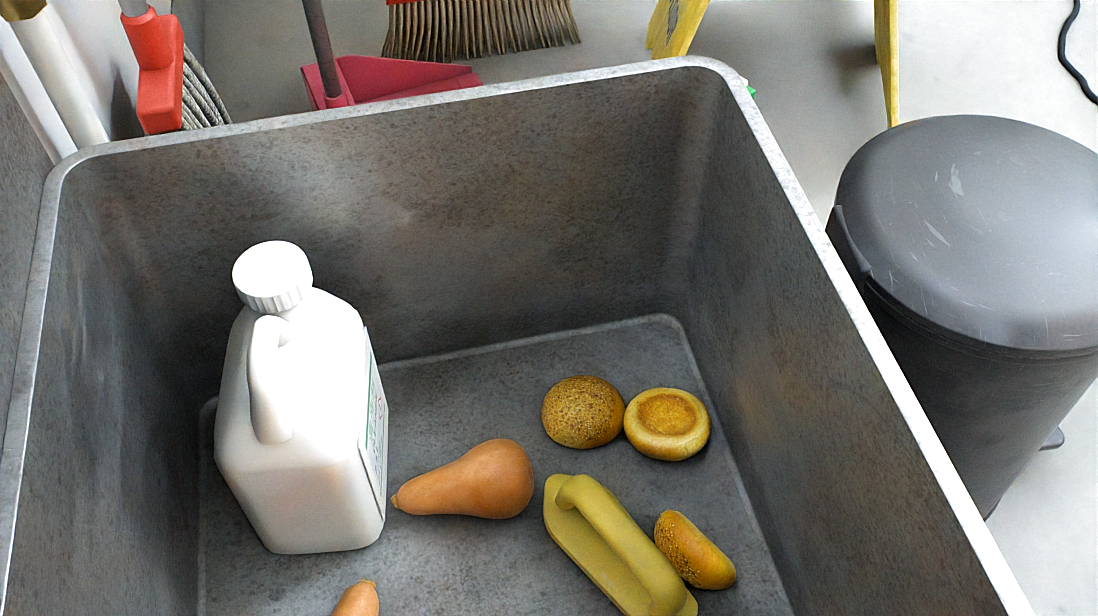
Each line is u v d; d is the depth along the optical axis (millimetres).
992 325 666
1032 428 761
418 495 786
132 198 683
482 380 895
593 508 722
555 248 828
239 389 665
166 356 800
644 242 848
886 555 565
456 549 791
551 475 833
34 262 587
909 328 703
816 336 609
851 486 597
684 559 722
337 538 761
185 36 1335
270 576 779
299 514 723
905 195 724
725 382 823
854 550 611
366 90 1369
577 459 842
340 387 687
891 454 535
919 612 536
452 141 707
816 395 627
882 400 534
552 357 911
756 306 710
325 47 1124
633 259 864
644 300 916
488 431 861
